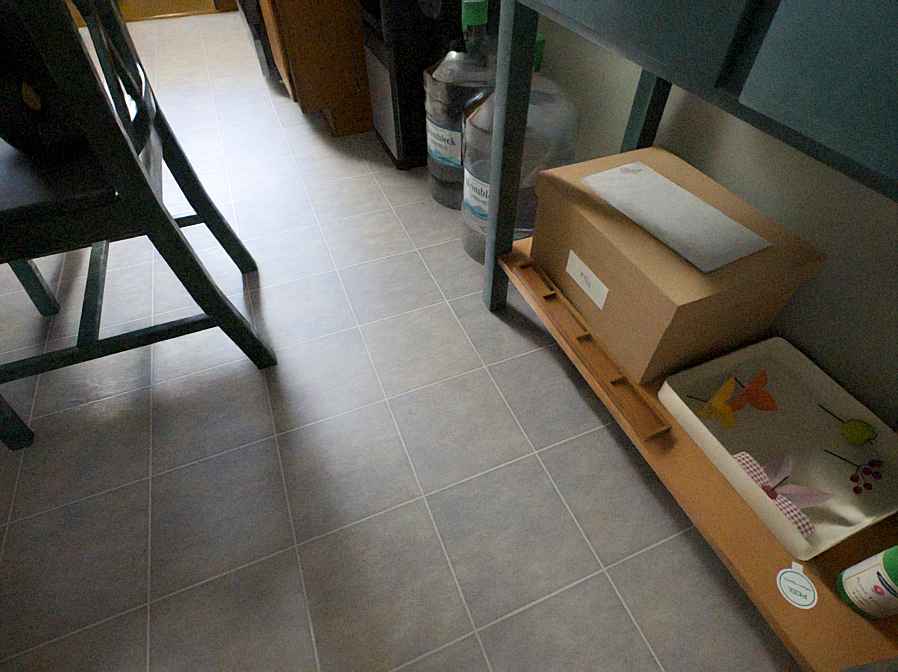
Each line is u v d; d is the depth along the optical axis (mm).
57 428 942
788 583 591
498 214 947
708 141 884
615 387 784
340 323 1131
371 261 1286
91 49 2441
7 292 1209
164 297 1194
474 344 1085
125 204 694
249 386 1009
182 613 724
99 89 580
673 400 739
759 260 709
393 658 684
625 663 679
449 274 1249
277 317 1145
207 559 776
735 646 692
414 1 1253
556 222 885
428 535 800
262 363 1028
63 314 1155
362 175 1589
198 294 846
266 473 876
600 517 819
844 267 726
